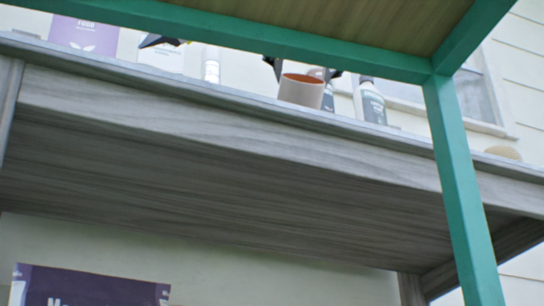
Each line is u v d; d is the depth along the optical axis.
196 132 0.906
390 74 0.854
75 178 1.109
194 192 1.167
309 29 0.819
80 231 1.337
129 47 1.644
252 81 1.771
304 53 0.812
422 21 0.814
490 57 2.320
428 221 1.307
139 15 0.744
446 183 0.784
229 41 0.788
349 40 0.840
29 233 1.288
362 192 1.190
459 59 0.832
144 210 1.221
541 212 1.147
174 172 1.104
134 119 0.871
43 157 1.047
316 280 1.527
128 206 1.205
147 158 1.061
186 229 1.300
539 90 2.390
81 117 0.842
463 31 0.799
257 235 1.336
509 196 1.131
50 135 0.994
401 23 0.816
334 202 1.220
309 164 0.968
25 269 1.008
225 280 1.422
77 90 0.856
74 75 0.866
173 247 1.411
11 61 0.829
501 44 2.444
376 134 1.028
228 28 0.778
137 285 1.083
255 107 0.950
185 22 0.760
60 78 0.854
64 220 1.246
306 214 1.260
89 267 1.303
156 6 0.758
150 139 1.013
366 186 1.171
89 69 0.862
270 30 0.800
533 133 2.232
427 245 1.412
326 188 1.172
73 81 0.860
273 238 1.352
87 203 1.189
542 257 1.916
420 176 1.059
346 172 0.992
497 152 1.221
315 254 1.433
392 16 0.804
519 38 2.516
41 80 0.839
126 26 0.759
